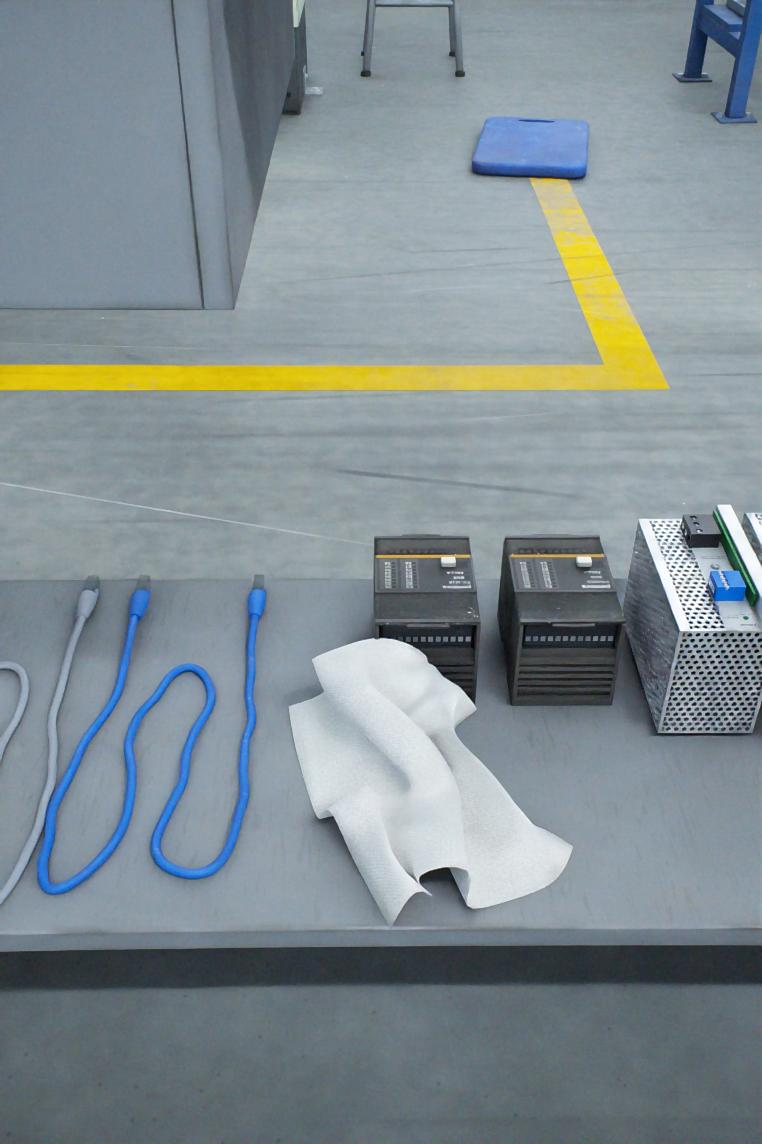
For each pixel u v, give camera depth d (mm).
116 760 704
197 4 353
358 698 669
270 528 1256
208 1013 765
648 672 742
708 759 708
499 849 637
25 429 1442
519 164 2341
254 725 726
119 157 381
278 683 764
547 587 732
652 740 721
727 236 2058
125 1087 723
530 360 1622
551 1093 721
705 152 2508
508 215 2154
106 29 357
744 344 1669
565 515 1282
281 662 782
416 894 621
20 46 360
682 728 720
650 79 3095
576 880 630
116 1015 764
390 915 601
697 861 641
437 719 668
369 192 2267
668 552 783
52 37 358
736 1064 739
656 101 2892
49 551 1217
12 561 1201
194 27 357
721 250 1998
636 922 607
